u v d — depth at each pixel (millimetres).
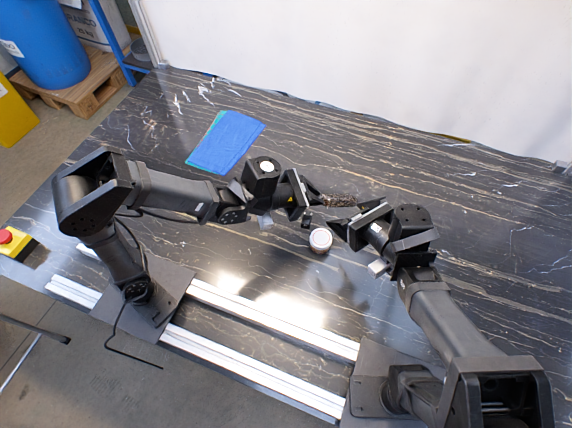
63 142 2149
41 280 884
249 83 1283
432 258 573
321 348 761
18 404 1380
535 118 982
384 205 684
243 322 824
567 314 830
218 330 815
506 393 369
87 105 2214
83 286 833
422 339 801
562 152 1044
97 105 2286
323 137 1149
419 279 544
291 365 773
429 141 1137
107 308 798
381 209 677
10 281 1660
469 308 839
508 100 979
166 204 561
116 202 482
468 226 963
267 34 1095
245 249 928
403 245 557
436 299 482
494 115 1034
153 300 798
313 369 768
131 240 945
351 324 821
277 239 944
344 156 1104
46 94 2194
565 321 822
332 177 1059
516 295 856
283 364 774
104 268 901
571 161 1034
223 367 736
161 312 783
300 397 703
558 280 877
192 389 1406
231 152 1104
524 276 883
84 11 2186
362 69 1067
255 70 1226
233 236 950
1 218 1852
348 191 1030
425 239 547
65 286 841
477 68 938
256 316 792
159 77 1324
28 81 2250
